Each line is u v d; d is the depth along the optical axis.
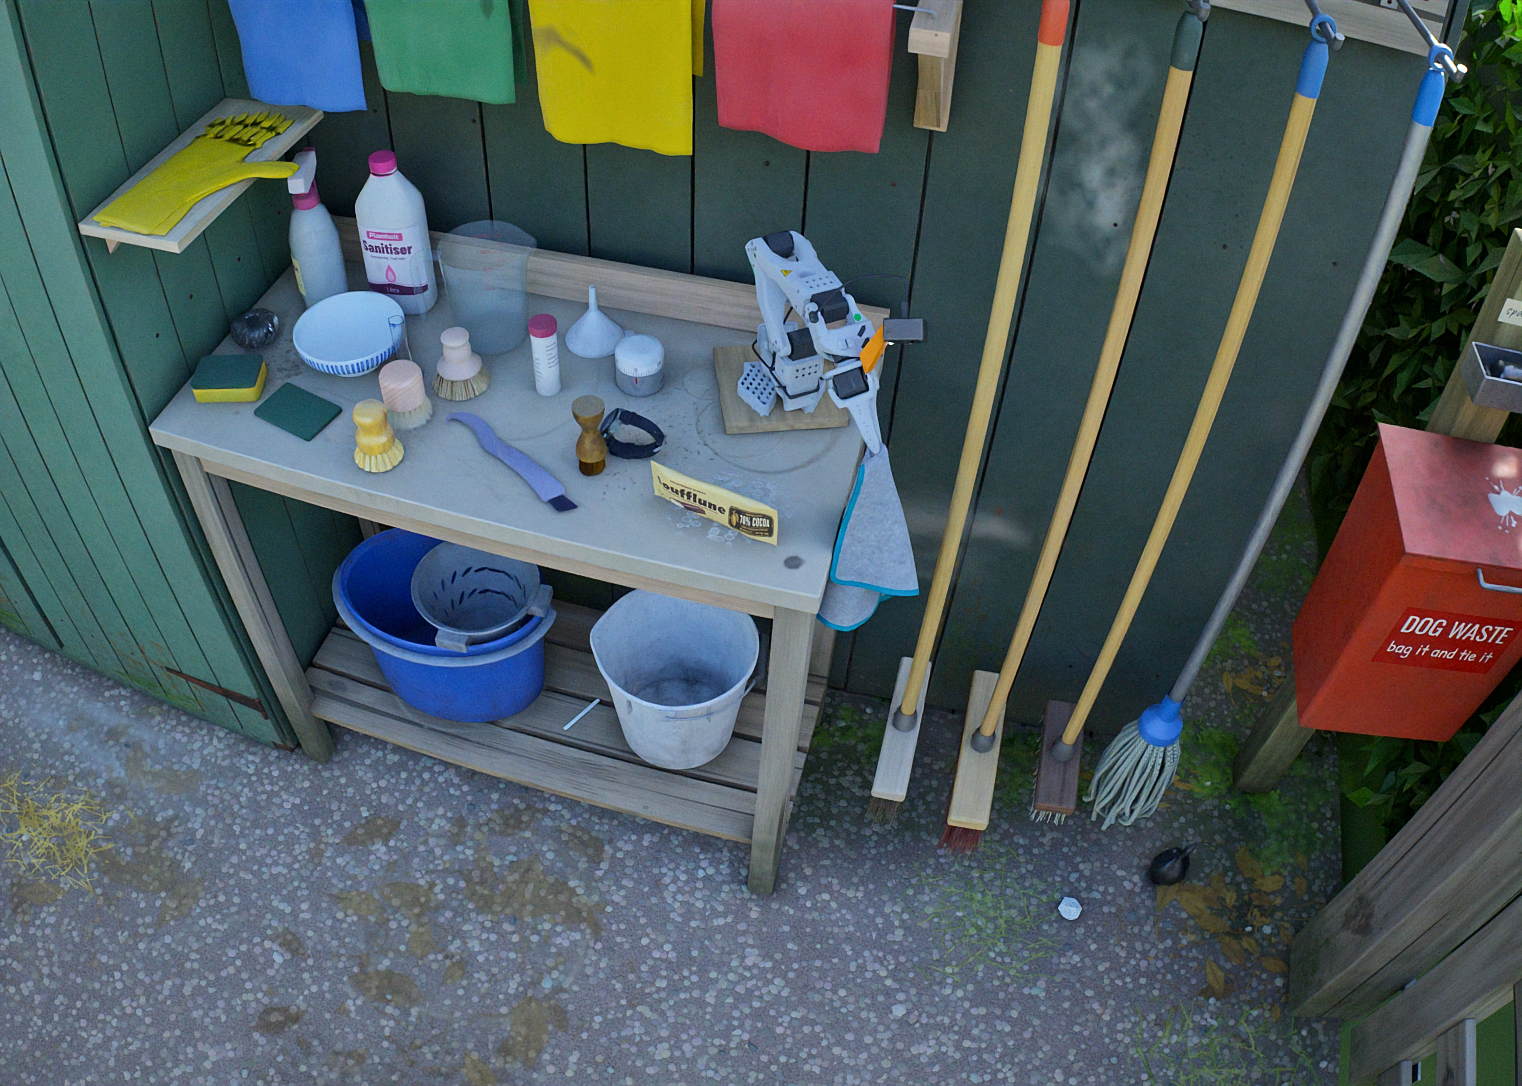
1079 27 1.247
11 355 1.415
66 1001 1.480
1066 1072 1.476
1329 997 1.430
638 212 1.574
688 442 1.416
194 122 1.414
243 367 1.463
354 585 1.828
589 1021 1.576
